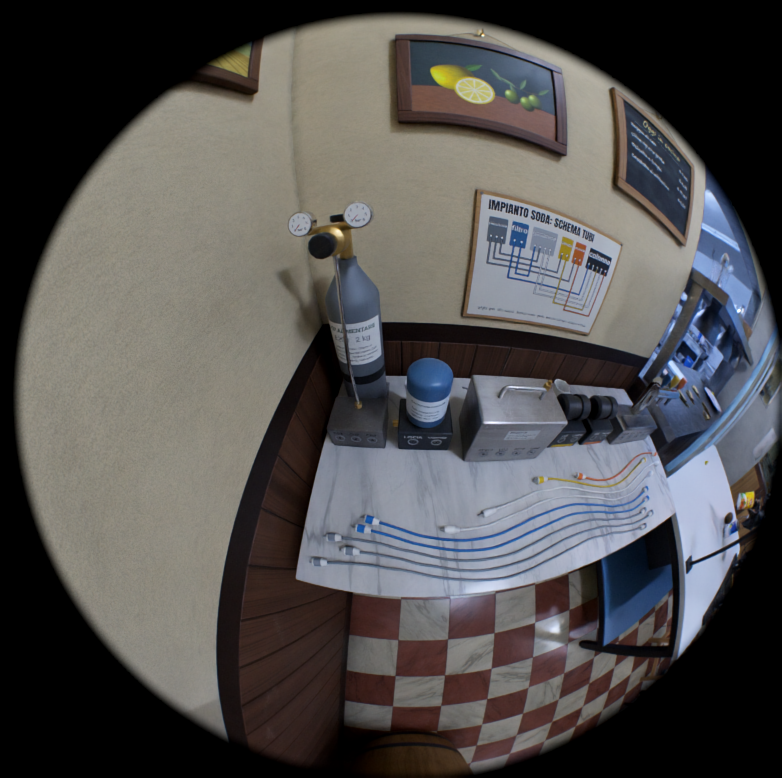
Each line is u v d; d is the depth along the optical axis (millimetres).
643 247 247
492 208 319
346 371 493
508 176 259
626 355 534
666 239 178
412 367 397
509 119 141
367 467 489
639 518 302
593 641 323
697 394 486
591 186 203
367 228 385
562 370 636
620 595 411
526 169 234
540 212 298
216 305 204
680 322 317
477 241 382
